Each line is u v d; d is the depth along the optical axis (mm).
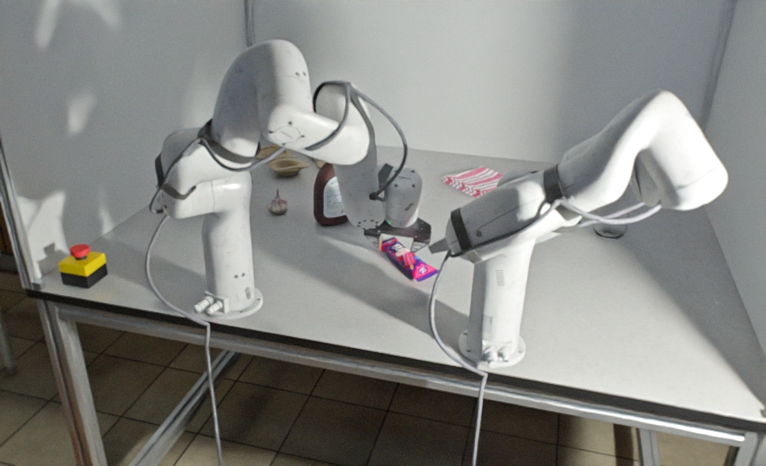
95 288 1441
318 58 2264
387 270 1534
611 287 1482
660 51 1974
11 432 2328
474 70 2142
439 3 2082
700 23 1915
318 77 2294
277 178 2041
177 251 1601
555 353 1258
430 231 1488
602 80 2052
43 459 2218
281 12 2230
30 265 1420
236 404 2478
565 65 2062
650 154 929
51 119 1446
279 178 2041
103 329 2899
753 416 1109
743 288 1442
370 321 1344
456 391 1258
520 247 1140
